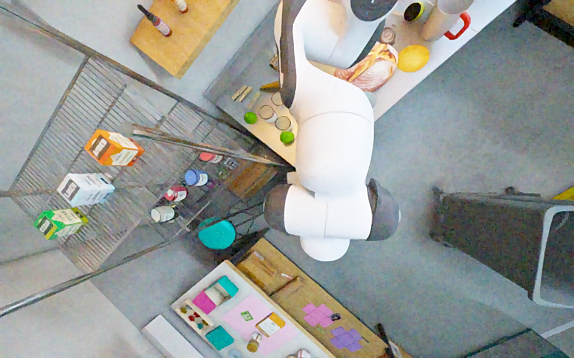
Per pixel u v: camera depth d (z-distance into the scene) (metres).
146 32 0.530
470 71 1.430
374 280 1.783
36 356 0.759
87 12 0.455
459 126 1.487
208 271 1.644
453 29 0.720
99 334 0.920
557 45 1.305
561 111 1.342
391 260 1.726
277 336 1.062
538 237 0.770
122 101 0.675
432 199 1.591
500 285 1.556
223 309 1.123
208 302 1.112
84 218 0.501
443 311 1.679
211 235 1.404
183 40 0.508
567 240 0.885
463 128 1.483
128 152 0.409
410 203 1.633
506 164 1.449
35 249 0.978
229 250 2.040
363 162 0.231
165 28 0.493
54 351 0.796
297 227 0.295
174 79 0.739
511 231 0.899
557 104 1.342
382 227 0.264
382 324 1.817
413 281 1.705
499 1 0.680
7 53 0.425
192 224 1.925
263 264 1.625
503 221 0.943
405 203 1.642
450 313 1.668
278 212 0.293
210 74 0.832
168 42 0.519
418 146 1.567
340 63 0.367
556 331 1.506
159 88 0.614
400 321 1.775
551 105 1.350
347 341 1.634
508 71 1.380
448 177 1.546
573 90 1.314
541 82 1.347
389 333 1.812
